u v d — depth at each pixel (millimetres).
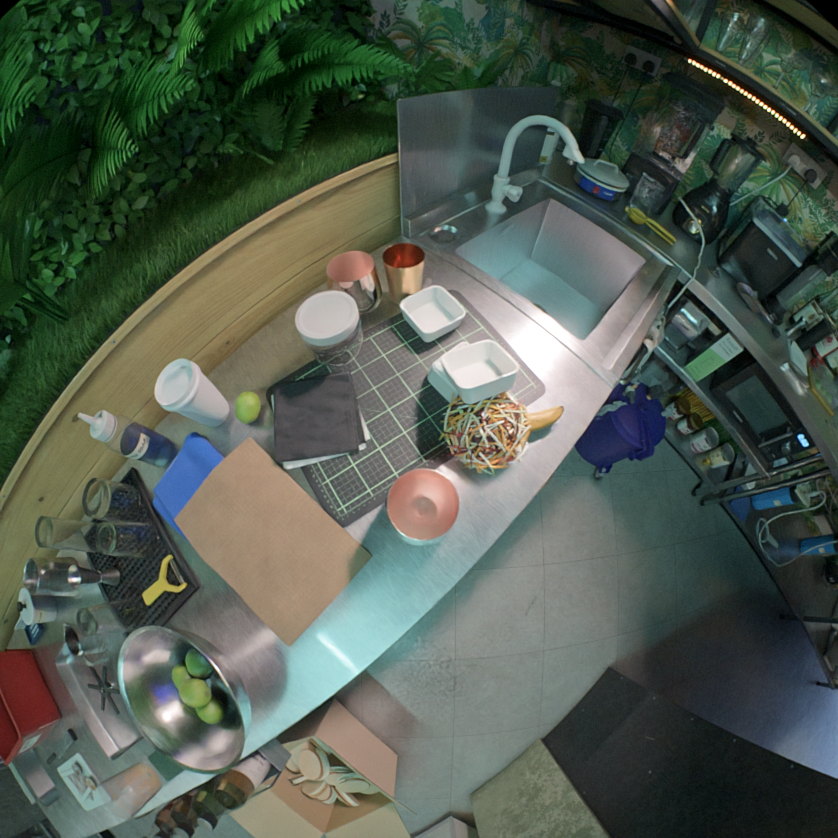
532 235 921
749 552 1150
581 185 786
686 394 1195
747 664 911
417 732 970
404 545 453
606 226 744
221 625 402
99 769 235
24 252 184
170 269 356
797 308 654
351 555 443
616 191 735
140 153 321
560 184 809
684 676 962
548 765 750
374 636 407
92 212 312
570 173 852
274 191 397
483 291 613
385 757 862
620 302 629
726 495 1084
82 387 342
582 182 775
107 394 394
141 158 320
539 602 1158
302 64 262
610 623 1106
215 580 427
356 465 490
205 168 435
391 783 727
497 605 1161
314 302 471
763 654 909
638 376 1019
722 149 432
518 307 600
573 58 624
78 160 224
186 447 474
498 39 527
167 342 444
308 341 460
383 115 541
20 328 319
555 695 1008
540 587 1180
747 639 970
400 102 370
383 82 535
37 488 331
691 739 431
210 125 368
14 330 301
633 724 661
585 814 442
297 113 386
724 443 1109
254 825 478
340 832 558
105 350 339
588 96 745
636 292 645
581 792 545
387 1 305
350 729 897
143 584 412
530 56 640
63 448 358
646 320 603
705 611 1072
